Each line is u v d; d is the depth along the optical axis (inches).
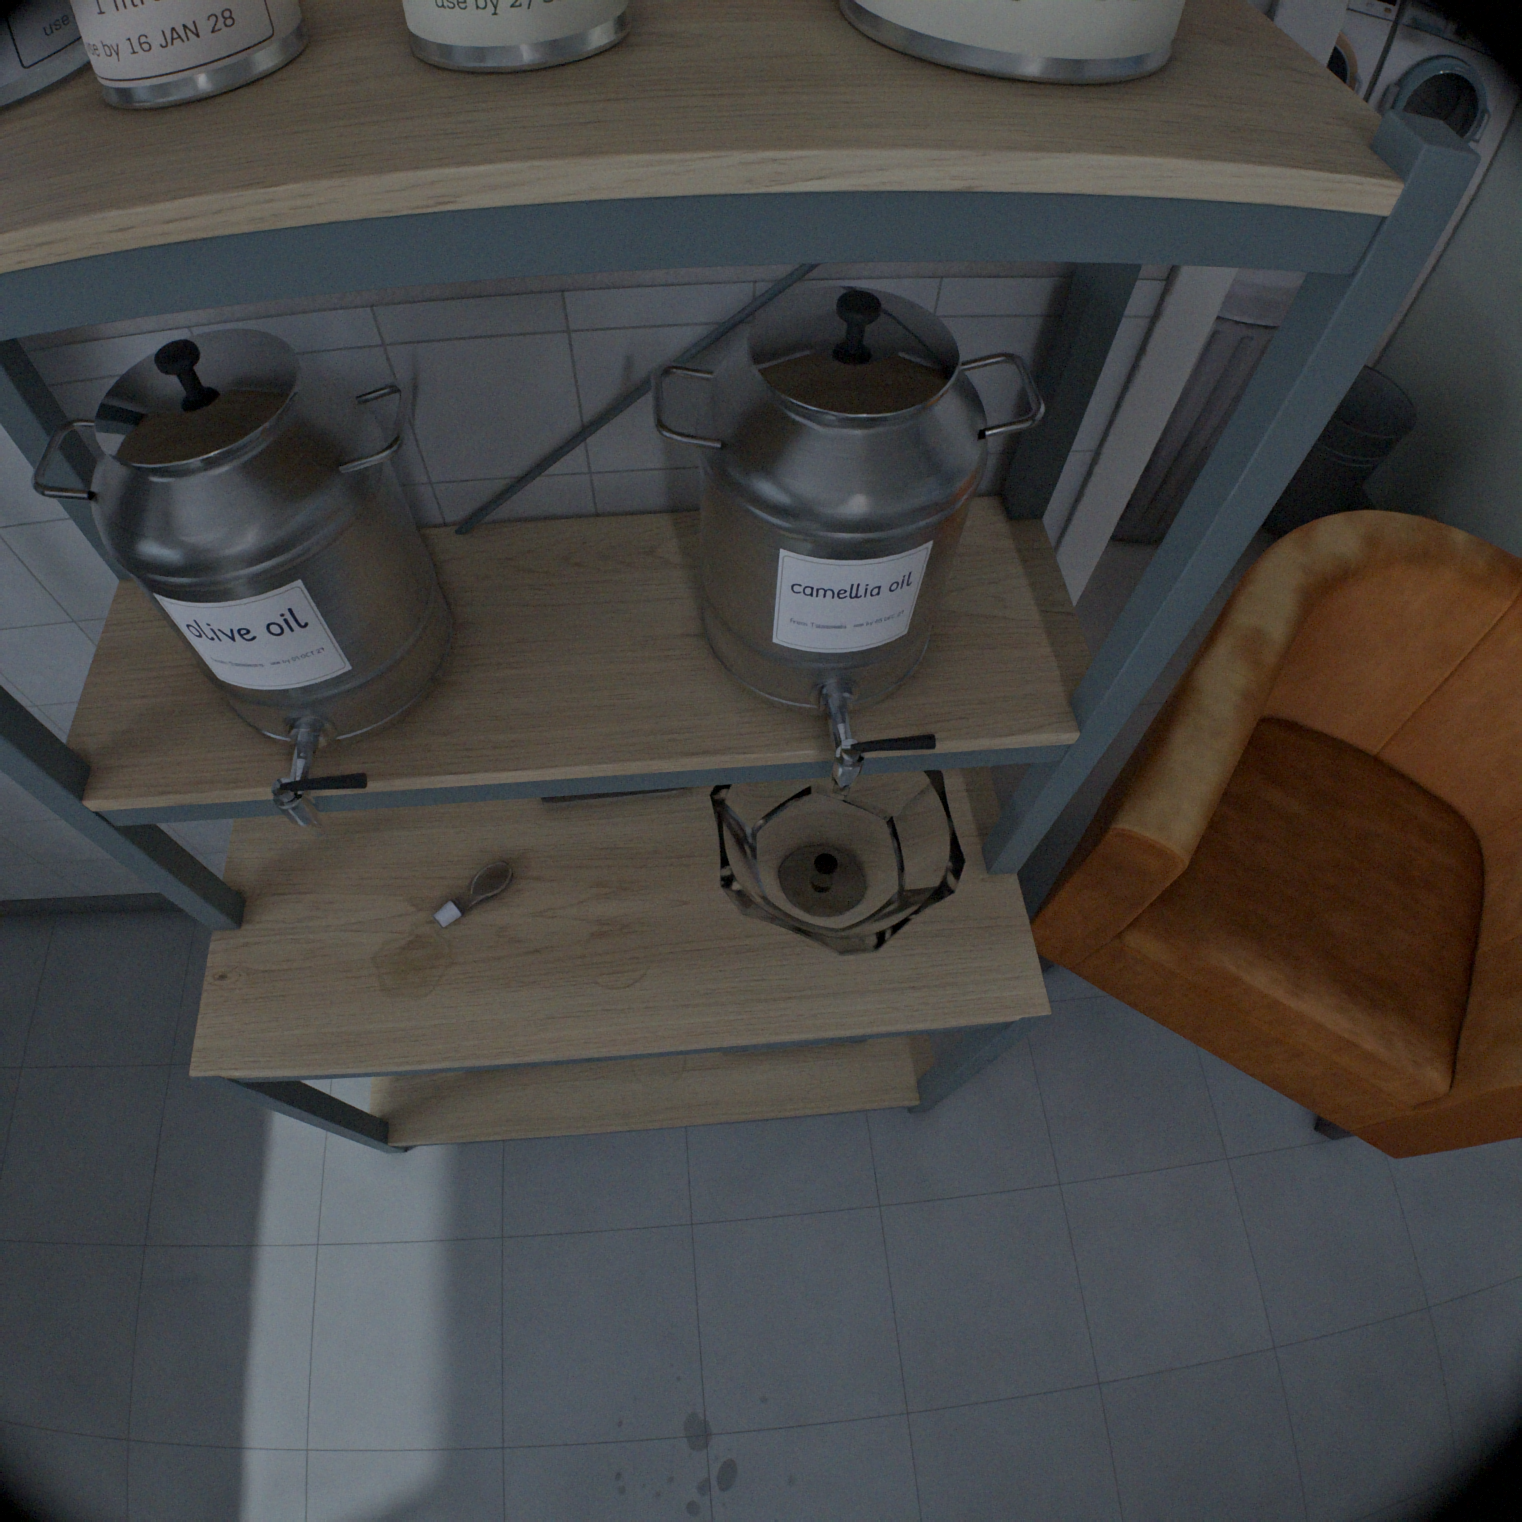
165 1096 57.60
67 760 26.91
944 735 29.02
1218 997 49.17
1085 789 70.18
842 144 13.03
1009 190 13.64
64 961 62.10
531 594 31.85
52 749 26.19
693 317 27.88
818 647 26.33
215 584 21.63
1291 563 45.40
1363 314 15.78
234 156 13.11
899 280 27.27
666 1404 49.47
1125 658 25.73
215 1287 51.81
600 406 30.50
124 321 25.65
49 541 32.84
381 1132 52.20
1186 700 43.90
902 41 14.79
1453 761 50.61
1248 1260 53.10
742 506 22.88
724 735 28.95
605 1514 46.45
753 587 25.22
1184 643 77.59
